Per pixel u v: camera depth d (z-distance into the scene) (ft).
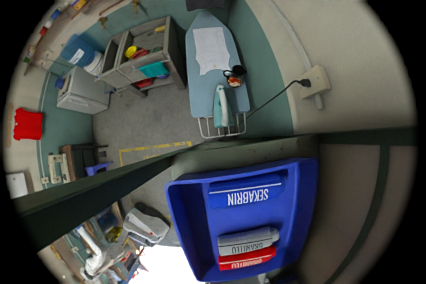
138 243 5.148
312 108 1.001
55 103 2.428
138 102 5.201
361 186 0.413
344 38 0.328
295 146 0.923
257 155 0.922
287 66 1.232
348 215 0.470
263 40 1.554
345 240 0.383
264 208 0.909
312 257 0.706
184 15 2.533
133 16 1.975
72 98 2.699
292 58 1.081
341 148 0.670
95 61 2.432
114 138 5.191
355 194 0.459
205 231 0.908
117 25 2.031
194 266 0.699
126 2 1.359
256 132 2.864
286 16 0.807
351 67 0.398
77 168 3.756
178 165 0.922
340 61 0.480
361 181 0.423
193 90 2.310
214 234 0.908
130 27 2.364
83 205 0.168
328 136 0.792
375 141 0.304
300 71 1.030
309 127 1.099
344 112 0.598
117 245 2.455
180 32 3.304
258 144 0.923
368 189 0.336
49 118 2.160
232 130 5.190
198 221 0.909
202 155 0.923
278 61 1.386
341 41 0.372
